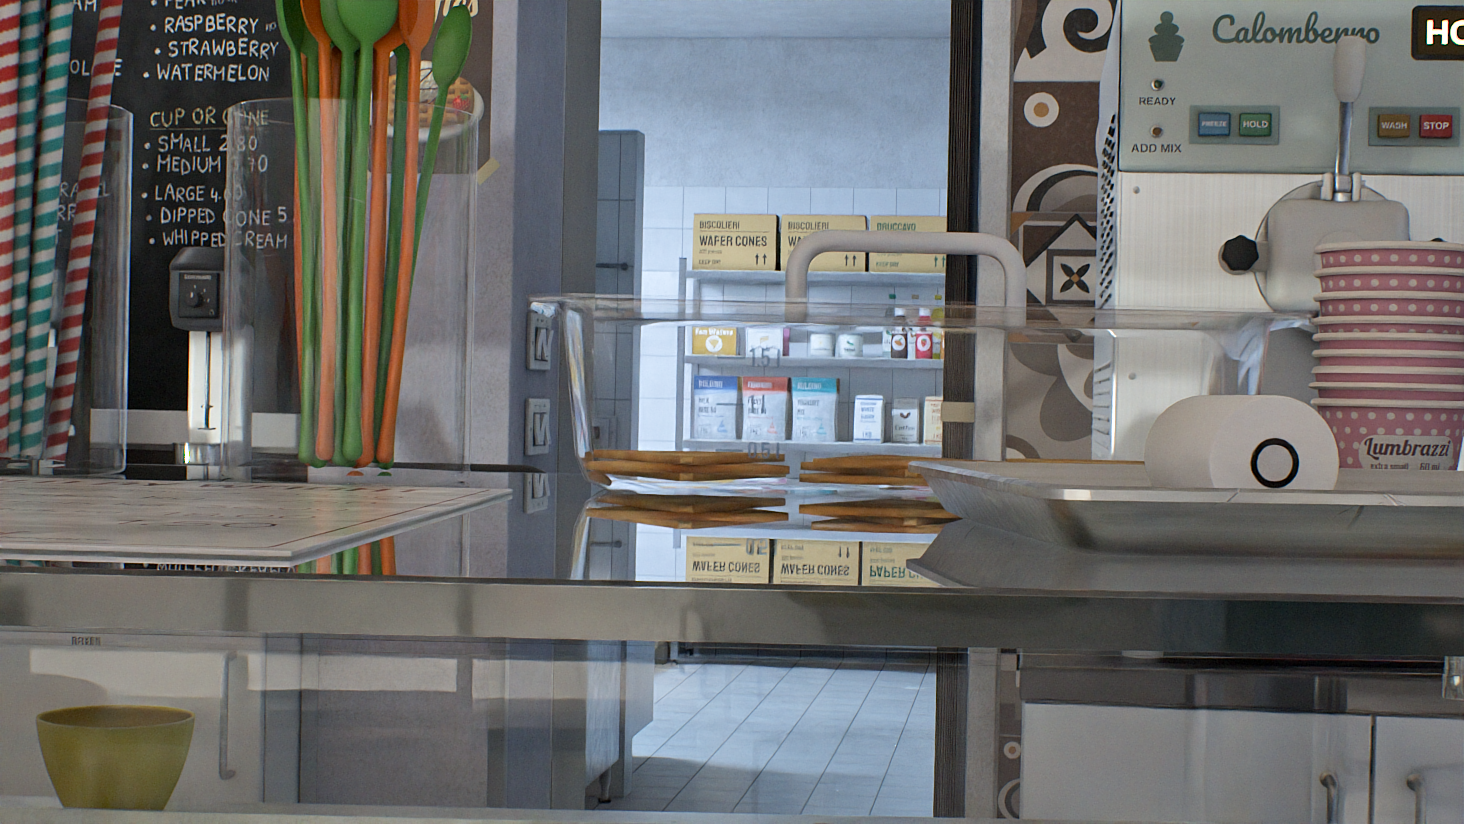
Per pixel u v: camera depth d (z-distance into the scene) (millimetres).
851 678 9598
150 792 1399
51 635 3390
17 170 798
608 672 6417
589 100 4013
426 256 3486
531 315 3567
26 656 3396
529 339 3567
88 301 3722
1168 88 2513
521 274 3525
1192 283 2532
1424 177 2496
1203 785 2471
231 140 3881
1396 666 2547
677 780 6959
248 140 3877
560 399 3825
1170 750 2476
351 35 795
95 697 3380
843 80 10256
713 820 1488
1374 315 814
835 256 9860
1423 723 2438
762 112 10308
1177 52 2511
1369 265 817
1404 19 2476
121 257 3910
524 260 3544
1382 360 814
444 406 3483
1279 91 2496
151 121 3901
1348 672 2481
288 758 3469
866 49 10241
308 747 3514
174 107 3895
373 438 803
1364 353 815
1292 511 487
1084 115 3688
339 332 802
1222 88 2504
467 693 3480
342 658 3507
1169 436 570
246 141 3877
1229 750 2467
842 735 7965
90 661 3381
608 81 10407
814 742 7789
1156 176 2537
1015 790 3709
